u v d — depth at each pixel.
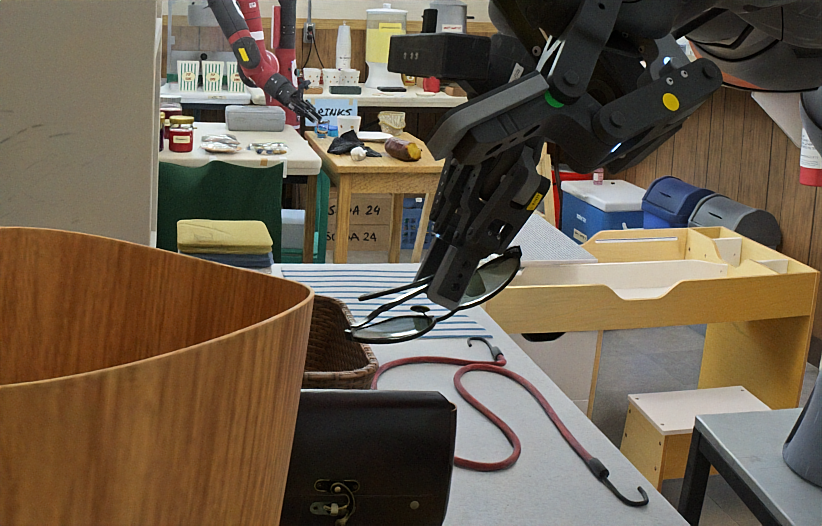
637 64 0.371
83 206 0.875
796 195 2.869
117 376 0.372
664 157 3.897
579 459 0.861
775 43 0.726
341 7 5.197
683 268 2.321
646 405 2.012
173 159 2.730
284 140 3.068
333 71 4.706
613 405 2.550
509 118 0.273
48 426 0.371
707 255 2.431
